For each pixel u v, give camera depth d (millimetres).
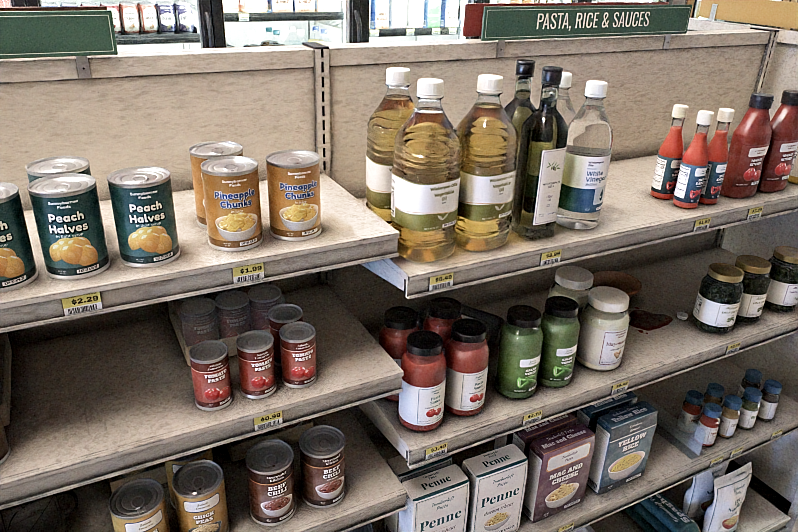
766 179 1358
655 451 1566
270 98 1119
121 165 1050
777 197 1348
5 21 894
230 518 1056
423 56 1217
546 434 1346
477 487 1219
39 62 939
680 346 1396
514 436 1357
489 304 1537
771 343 1877
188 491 962
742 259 1476
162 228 832
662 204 1288
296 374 985
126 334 1117
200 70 1045
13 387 976
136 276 817
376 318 1418
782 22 1705
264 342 958
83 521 1041
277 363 1047
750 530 1789
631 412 1404
